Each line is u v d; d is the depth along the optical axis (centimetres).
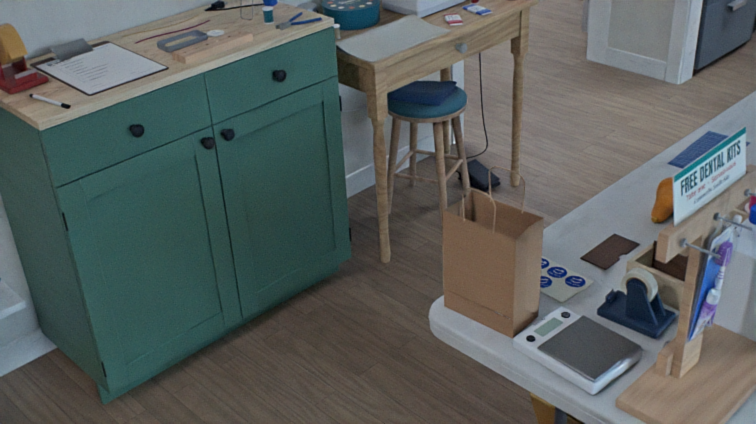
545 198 341.9
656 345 152.7
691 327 138.6
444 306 164.6
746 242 147.8
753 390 141.2
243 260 264.3
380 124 282.7
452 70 367.6
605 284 168.3
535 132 390.4
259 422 246.1
